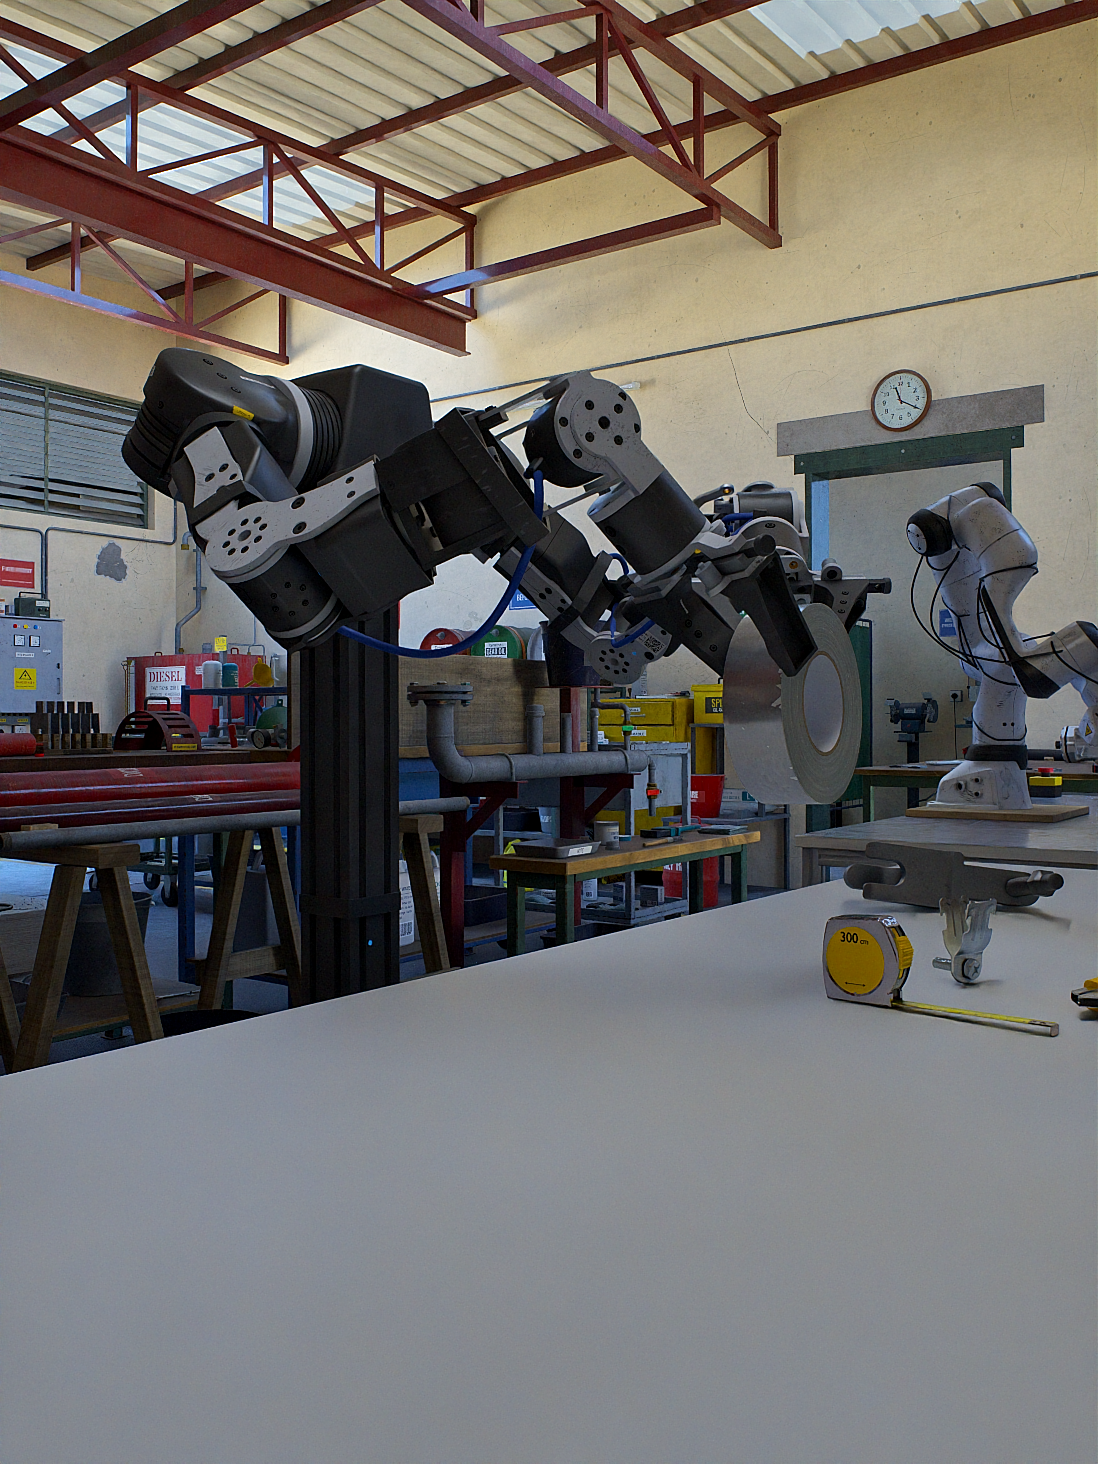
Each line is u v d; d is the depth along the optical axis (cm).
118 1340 36.6
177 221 629.9
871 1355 35.7
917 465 673.5
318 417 100.6
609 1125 56.4
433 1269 41.6
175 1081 63.3
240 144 673.5
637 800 488.4
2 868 804.7
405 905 417.1
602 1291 39.9
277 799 295.7
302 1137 54.8
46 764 297.6
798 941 103.1
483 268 736.2
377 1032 73.4
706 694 695.1
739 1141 54.2
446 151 751.4
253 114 688.0
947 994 82.9
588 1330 37.3
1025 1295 39.4
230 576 78.5
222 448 87.9
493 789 378.3
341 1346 36.4
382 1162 51.7
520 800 510.0
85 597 949.7
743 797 694.1
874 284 674.7
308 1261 42.2
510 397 818.1
